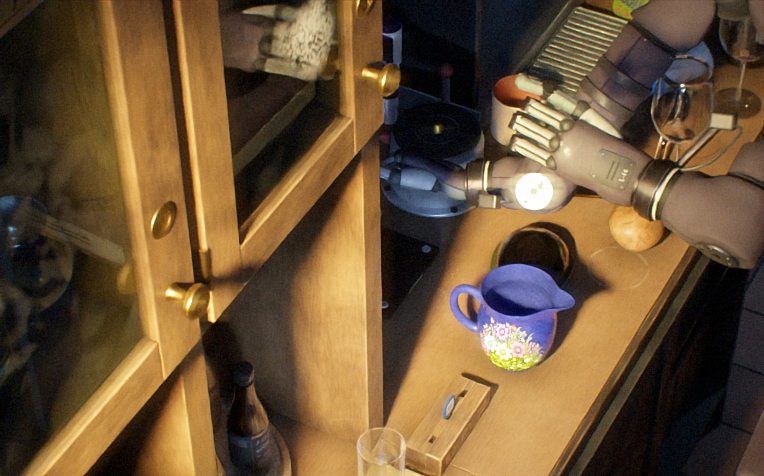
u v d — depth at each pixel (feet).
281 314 7.009
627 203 6.055
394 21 8.348
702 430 10.719
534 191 7.426
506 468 7.239
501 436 7.359
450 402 7.247
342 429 7.302
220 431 7.262
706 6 7.143
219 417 7.223
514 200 7.698
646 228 7.959
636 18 7.257
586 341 7.733
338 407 7.217
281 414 7.454
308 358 7.106
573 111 6.080
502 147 8.646
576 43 9.210
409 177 7.728
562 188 7.432
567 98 6.081
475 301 7.910
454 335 7.765
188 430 5.698
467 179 7.731
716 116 5.971
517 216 8.299
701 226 5.844
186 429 5.698
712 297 10.527
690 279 8.134
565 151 6.014
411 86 8.725
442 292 7.952
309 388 7.233
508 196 7.695
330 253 6.621
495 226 8.252
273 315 7.039
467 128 8.278
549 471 7.226
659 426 9.111
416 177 7.729
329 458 7.285
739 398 11.381
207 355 7.442
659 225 8.016
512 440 7.343
